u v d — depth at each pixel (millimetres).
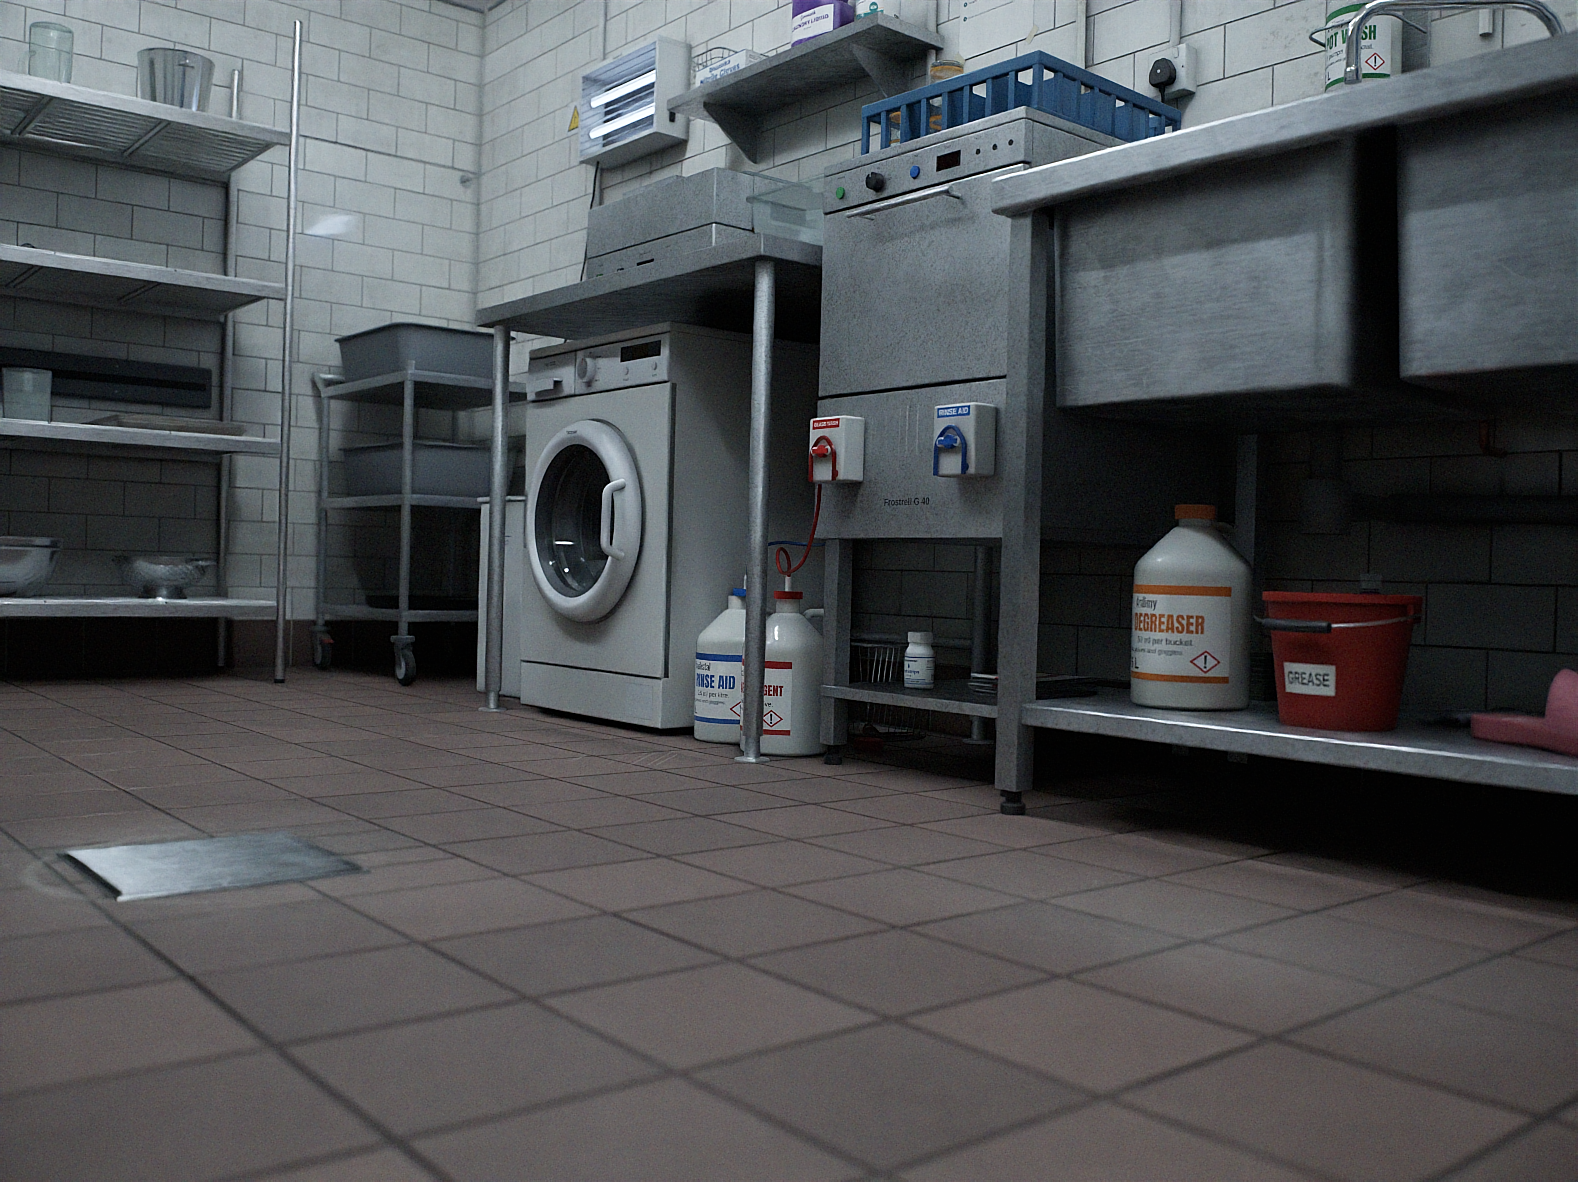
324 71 4390
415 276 4605
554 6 4373
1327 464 2086
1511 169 1530
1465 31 2188
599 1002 1094
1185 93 2578
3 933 1231
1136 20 2675
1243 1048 1029
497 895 1440
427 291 4634
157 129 3740
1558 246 1493
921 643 2476
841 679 2501
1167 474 2393
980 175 2209
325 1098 878
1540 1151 841
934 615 3067
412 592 4630
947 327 2260
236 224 4231
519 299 3115
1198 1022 1082
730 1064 964
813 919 1377
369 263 4504
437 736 2748
